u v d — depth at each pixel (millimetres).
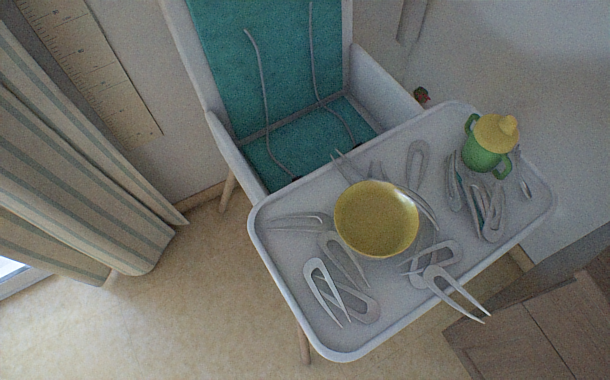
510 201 576
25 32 626
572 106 818
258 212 572
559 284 534
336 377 1120
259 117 812
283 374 1129
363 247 526
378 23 1109
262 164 820
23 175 655
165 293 1260
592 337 485
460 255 531
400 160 619
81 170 834
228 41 638
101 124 899
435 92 1289
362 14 1045
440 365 1124
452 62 1138
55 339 1186
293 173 807
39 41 655
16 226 820
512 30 877
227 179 985
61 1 609
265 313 1220
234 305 1235
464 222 562
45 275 1291
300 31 705
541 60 841
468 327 866
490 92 1049
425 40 1206
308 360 1101
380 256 484
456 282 501
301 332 975
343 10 737
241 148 847
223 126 721
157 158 1107
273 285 1264
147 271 1257
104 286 1275
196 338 1187
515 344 709
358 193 551
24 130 655
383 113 832
